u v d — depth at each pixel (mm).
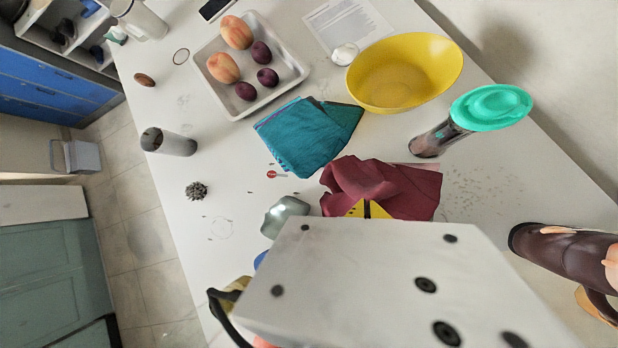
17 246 1300
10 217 1370
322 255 94
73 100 1611
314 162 332
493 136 266
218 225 405
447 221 274
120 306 1546
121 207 1655
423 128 295
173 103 485
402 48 264
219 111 433
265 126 343
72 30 1288
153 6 550
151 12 476
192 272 416
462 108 158
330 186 306
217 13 452
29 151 1691
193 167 443
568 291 229
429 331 58
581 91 212
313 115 326
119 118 1782
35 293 1261
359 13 345
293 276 85
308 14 379
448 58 239
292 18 392
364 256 89
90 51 1518
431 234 95
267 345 274
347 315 66
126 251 1582
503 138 262
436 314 62
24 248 1320
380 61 285
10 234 1302
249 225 380
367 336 59
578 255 171
